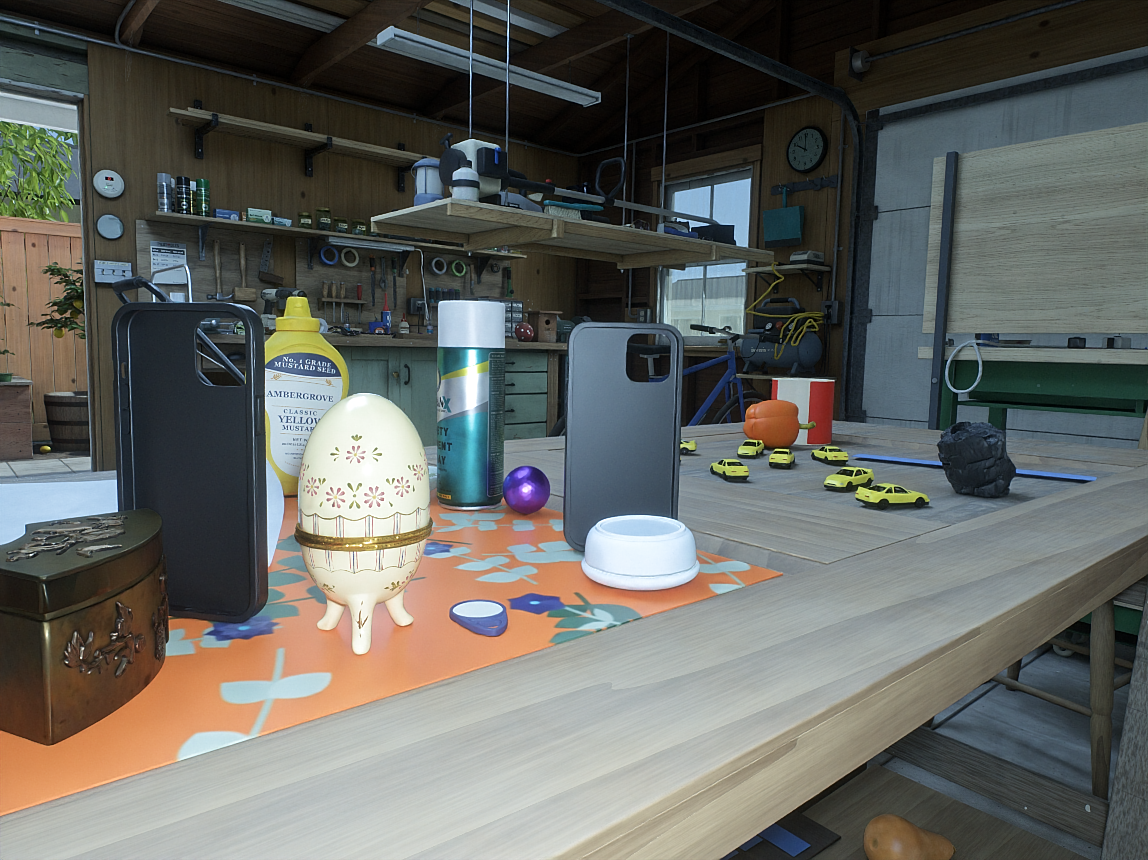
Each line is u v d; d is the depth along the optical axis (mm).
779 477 913
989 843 976
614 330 551
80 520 354
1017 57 3517
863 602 430
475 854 210
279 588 460
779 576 511
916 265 3864
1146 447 1420
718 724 286
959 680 386
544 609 433
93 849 209
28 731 280
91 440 3993
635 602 449
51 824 219
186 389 404
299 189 4473
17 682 280
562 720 287
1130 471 956
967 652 390
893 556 530
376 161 4673
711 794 256
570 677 324
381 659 360
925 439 1267
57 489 690
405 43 3291
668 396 560
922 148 3814
